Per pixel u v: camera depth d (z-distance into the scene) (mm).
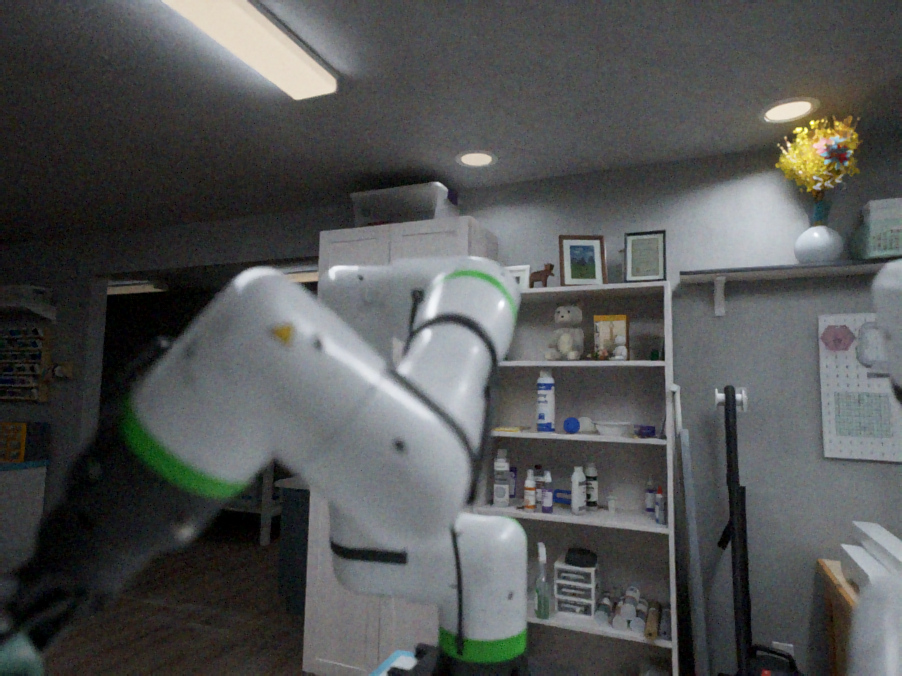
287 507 3583
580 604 2390
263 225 3436
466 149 2460
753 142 2368
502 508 2453
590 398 2597
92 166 2748
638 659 2433
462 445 421
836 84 1931
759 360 2367
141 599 3739
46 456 3986
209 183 2936
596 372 2596
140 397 379
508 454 2721
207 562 4507
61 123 2307
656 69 1841
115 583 401
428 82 1931
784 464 2304
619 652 2463
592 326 2620
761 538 2313
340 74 1893
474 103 2066
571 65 1821
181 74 1919
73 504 375
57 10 1618
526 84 1935
